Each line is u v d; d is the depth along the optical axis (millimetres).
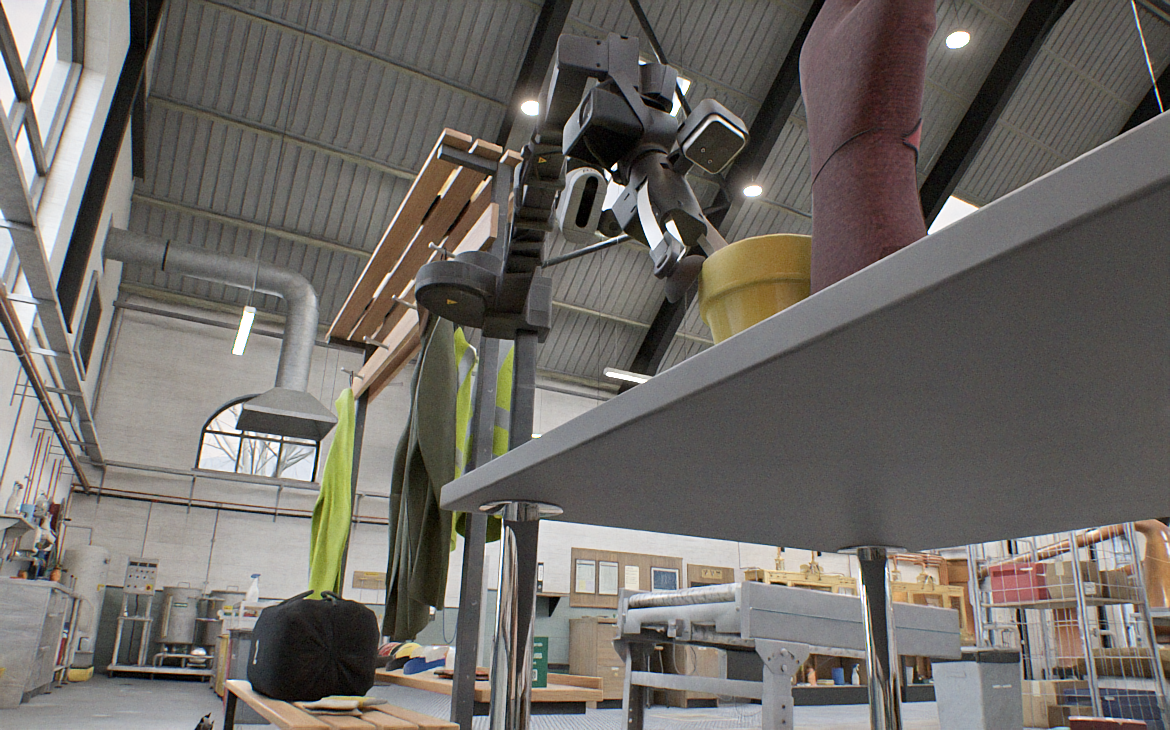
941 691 3901
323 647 1831
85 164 6994
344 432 2694
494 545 8418
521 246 1032
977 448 527
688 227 661
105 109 7345
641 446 548
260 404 9157
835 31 454
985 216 286
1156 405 430
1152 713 3980
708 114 648
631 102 719
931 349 360
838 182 432
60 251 6719
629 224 700
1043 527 840
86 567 9478
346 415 2731
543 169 885
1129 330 332
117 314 11071
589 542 8998
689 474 631
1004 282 294
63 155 6629
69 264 7039
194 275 9681
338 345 2996
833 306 348
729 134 655
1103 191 245
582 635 8259
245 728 4999
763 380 407
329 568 2526
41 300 5227
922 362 376
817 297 358
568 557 8812
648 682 3049
